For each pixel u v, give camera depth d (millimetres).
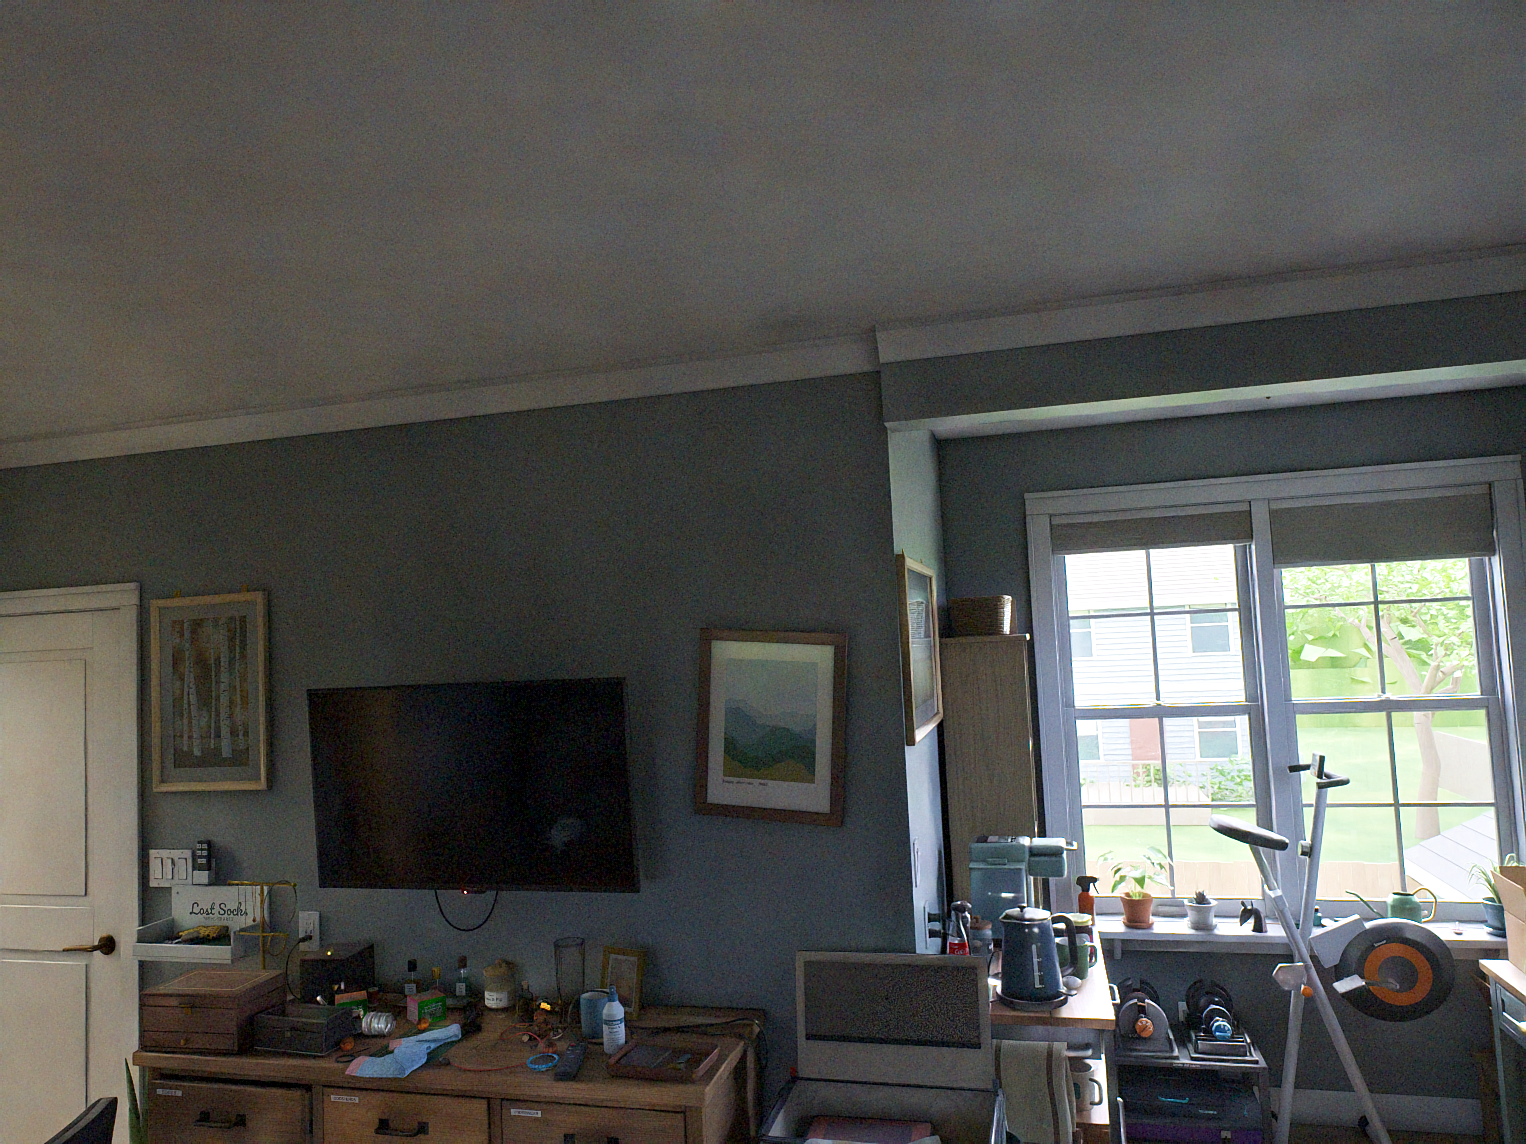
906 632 2713
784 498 2796
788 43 1374
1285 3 1336
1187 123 1645
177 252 1968
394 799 2846
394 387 3015
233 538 3246
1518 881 3173
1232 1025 3655
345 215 1839
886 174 1777
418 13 1273
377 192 1755
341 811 2889
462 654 3019
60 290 2134
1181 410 3861
